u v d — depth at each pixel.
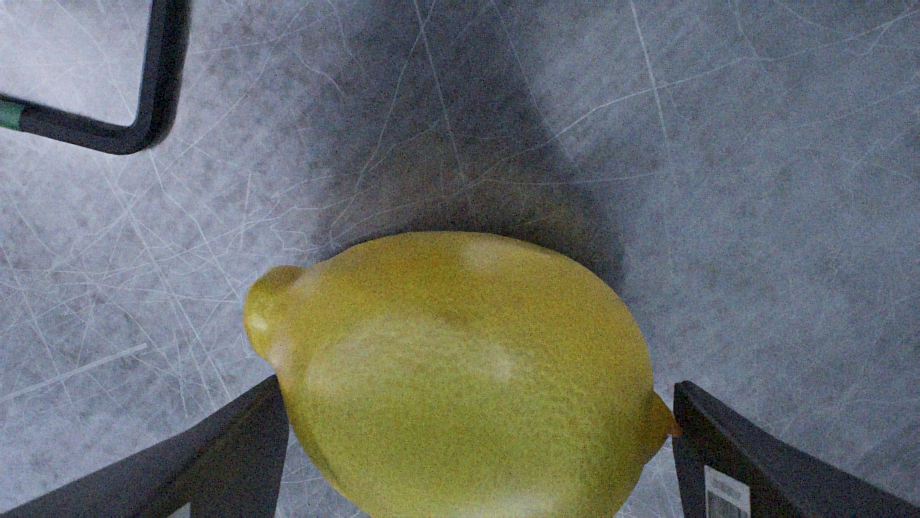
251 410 0.116
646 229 0.144
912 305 0.149
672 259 0.146
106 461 0.166
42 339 0.156
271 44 0.134
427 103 0.137
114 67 0.136
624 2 0.130
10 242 0.148
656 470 0.163
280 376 0.120
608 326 0.112
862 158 0.139
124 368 0.157
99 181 0.144
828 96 0.135
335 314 0.111
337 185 0.143
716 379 0.155
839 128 0.137
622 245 0.146
